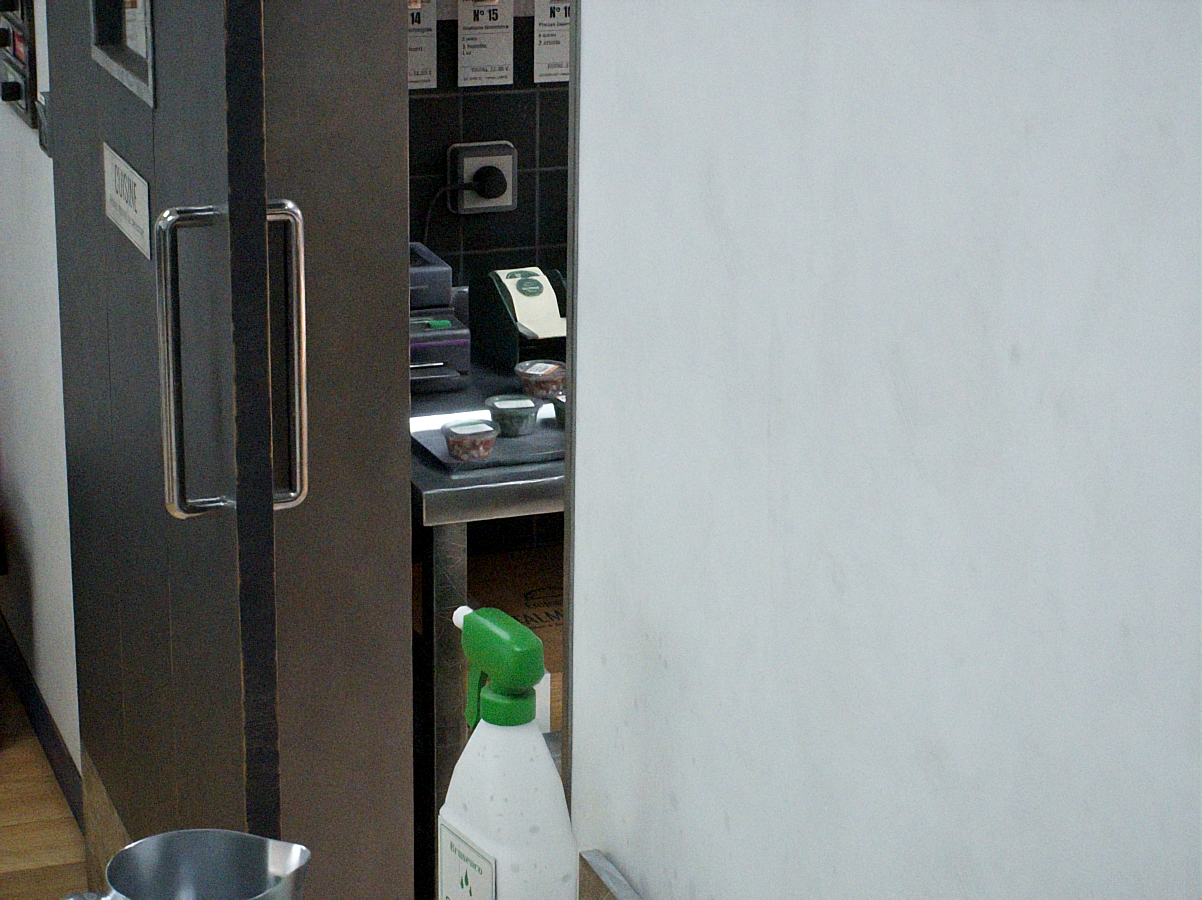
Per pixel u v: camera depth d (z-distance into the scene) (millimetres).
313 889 2949
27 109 3911
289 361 2732
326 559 2842
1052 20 1252
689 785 1771
